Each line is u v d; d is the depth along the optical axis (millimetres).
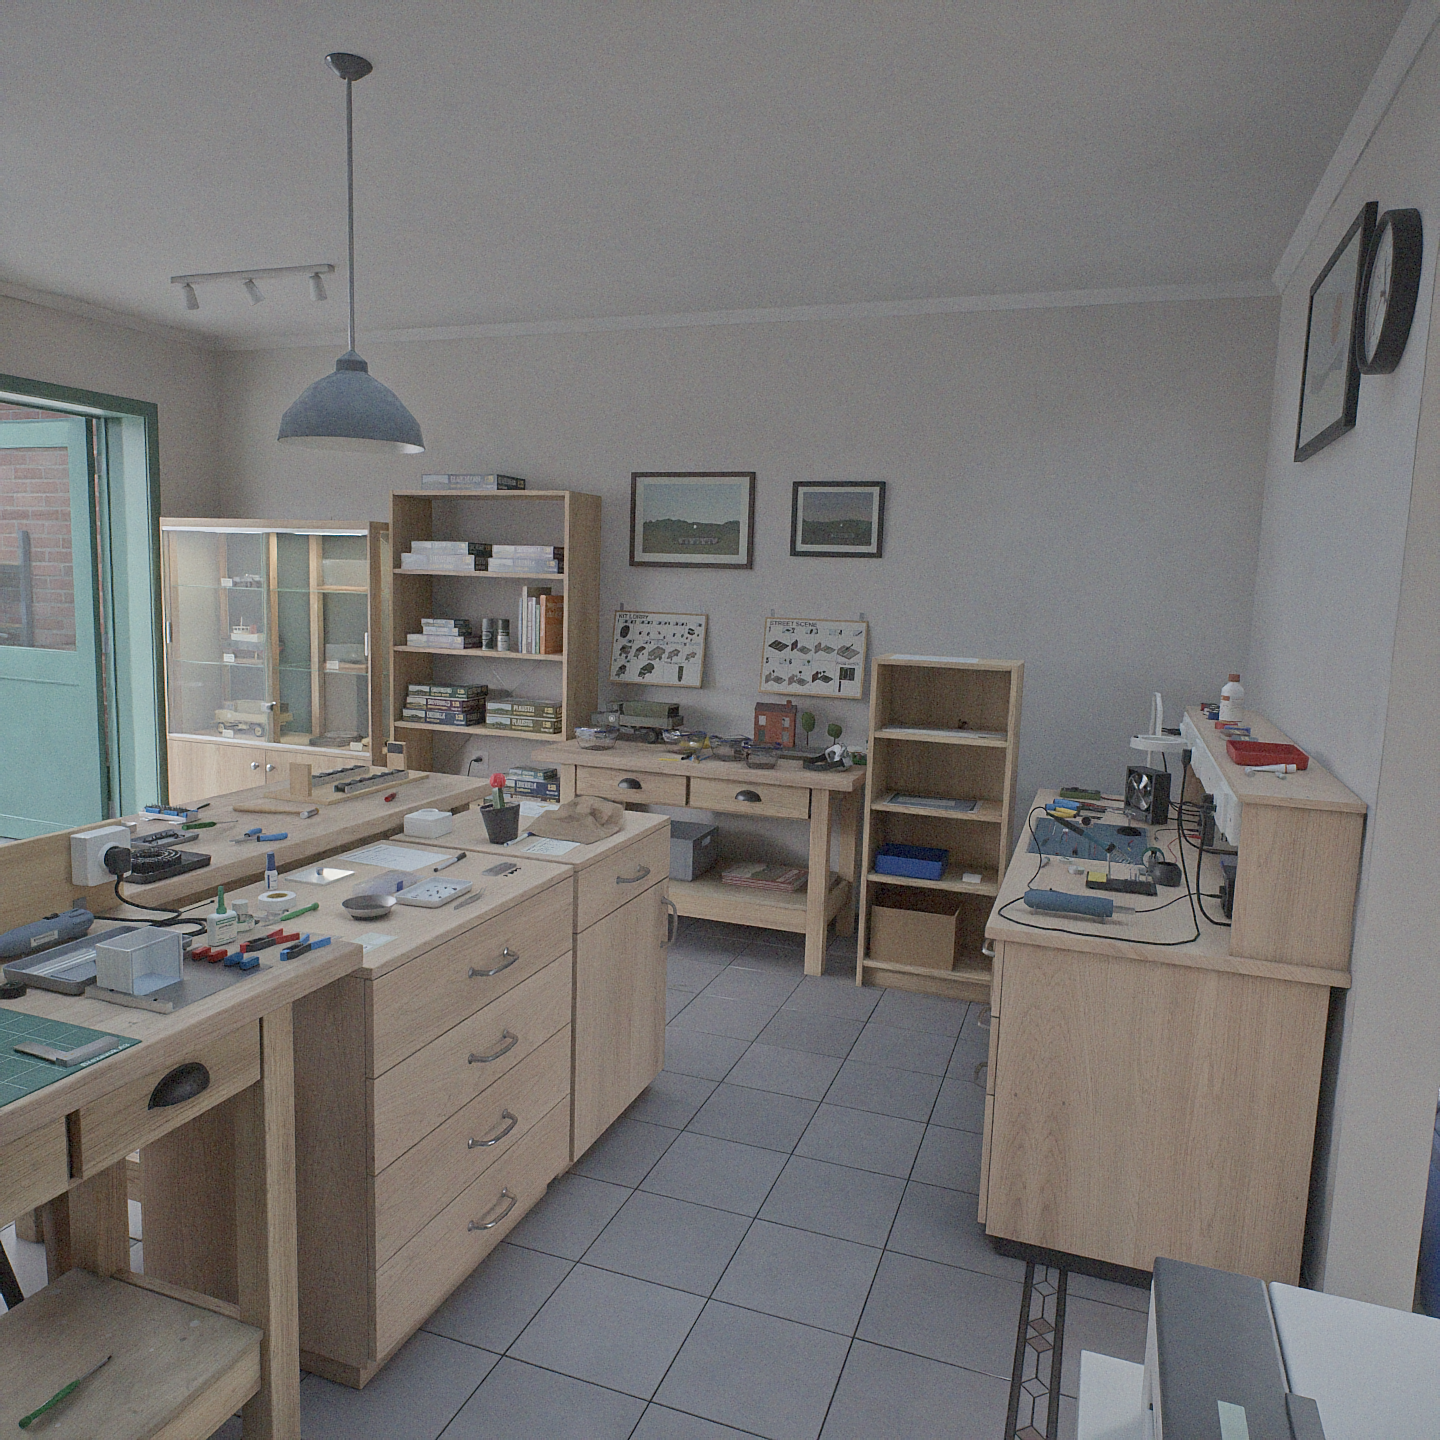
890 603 4362
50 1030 1398
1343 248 2578
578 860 2505
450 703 4814
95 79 2468
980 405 4160
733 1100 3040
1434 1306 2168
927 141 2668
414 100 2526
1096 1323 2164
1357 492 2331
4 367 4381
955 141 2663
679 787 4123
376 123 2664
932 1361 2044
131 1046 1364
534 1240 2376
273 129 2721
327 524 4765
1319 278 2873
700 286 4068
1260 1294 1037
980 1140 2864
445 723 4826
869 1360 2042
